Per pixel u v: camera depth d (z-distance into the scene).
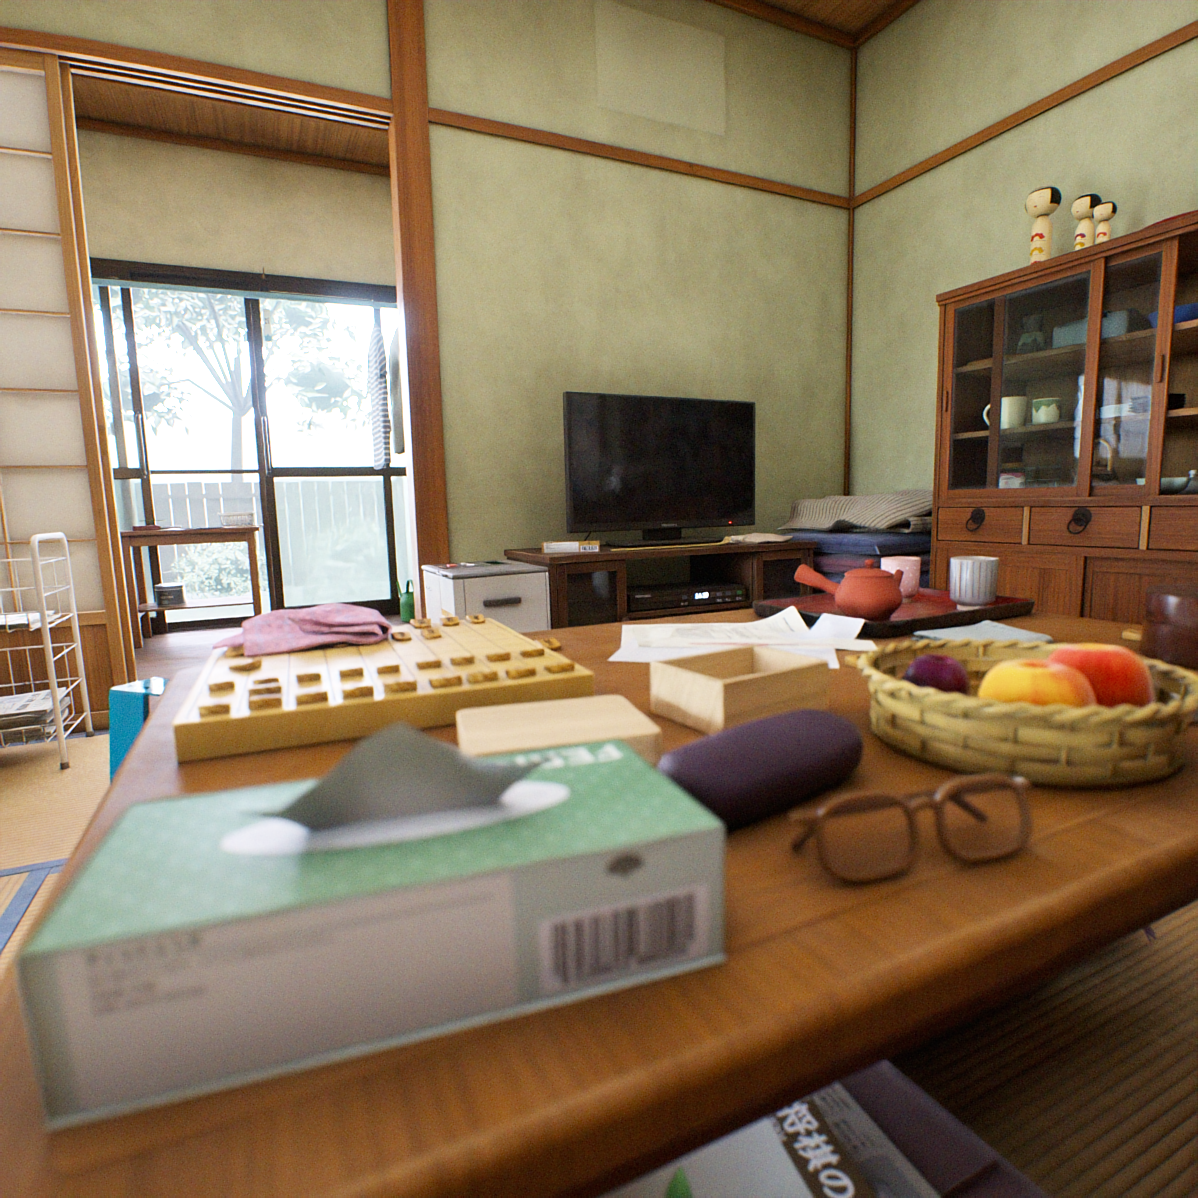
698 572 2.843
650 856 0.283
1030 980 0.417
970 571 1.152
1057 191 2.161
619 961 0.285
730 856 0.391
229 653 0.804
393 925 0.251
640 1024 0.265
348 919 0.245
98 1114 0.225
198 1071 0.235
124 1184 0.202
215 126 3.542
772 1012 0.270
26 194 1.916
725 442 2.650
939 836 0.371
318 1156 0.212
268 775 0.527
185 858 0.273
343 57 2.181
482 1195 0.212
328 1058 0.249
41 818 1.503
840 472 3.263
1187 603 0.771
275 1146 0.215
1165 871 0.373
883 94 2.898
